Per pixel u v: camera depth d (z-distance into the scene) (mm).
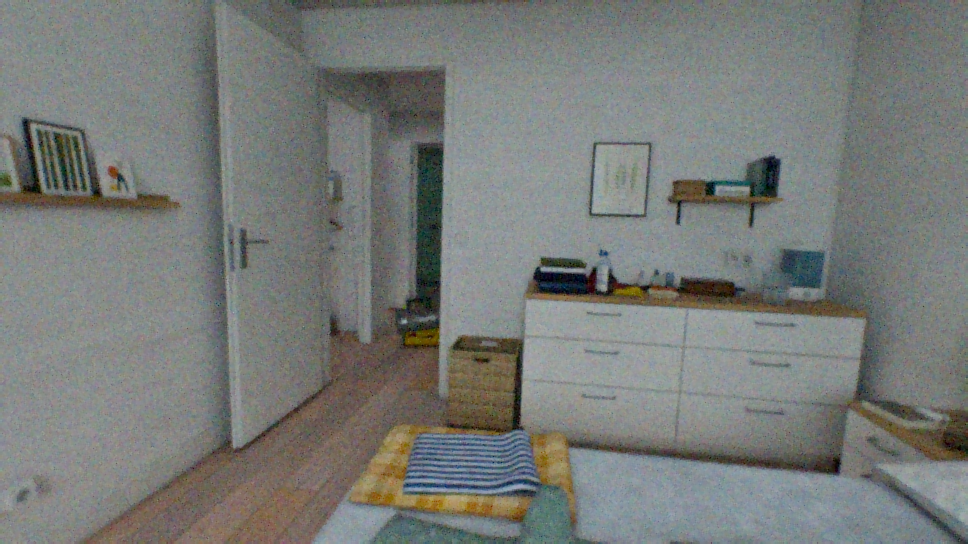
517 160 2769
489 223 2842
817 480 1241
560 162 2732
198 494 1925
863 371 2257
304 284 2796
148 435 1899
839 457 2383
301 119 2670
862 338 2146
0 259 1354
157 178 1880
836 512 1101
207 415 2231
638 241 2719
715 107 2568
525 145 2751
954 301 1776
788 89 2502
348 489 1993
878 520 1077
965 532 979
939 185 1871
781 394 2232
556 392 2402
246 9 2363
